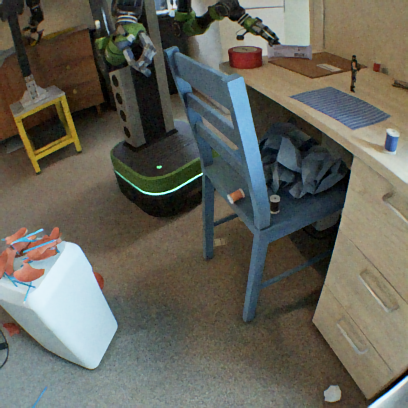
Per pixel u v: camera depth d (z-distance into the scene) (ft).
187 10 4.183
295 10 8.054
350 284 2.617
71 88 7.678
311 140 3.377
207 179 3.728
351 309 2.693
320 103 2.442
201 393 3.146
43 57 6.858
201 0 6.681
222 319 3.831
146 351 3.593
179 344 3.633
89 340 3.182
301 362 3.267
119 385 3.273
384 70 3.062
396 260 1.969
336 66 3.156
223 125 2.485
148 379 3.318
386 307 2.046
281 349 3.430
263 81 2.890
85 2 7.491
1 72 6.567
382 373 2.373
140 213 5.439
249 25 3.497
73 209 5.729
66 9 7.394
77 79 7.601
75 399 3.132
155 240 4.941
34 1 5.103
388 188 1.869
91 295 3.144
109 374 3.382
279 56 3.404
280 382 3.129
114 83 4.677
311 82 2.817
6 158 7.789
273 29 7.973
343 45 3.506
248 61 3.159
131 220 5.333
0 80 6.676
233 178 3.396
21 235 2.964
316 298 3.868
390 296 2.113
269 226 2.832
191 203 5.235
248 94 3.773
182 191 4.976
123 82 4.525
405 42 2.579
